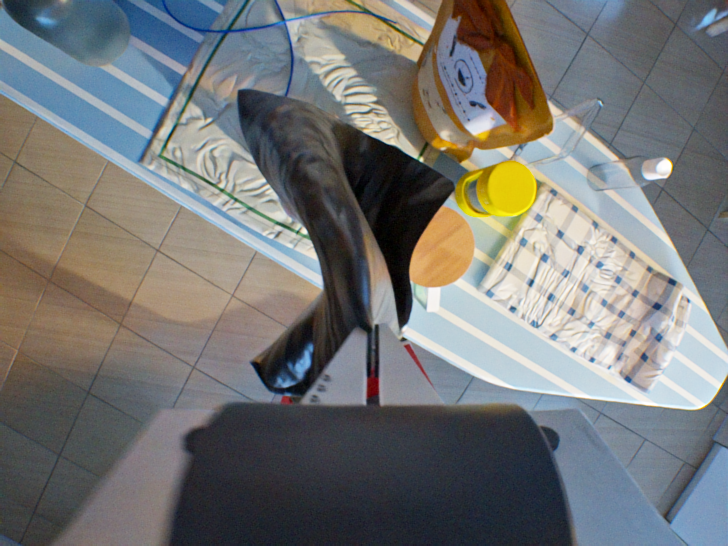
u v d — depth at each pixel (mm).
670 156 1500
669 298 545
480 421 53
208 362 1372
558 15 1378
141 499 56
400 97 495
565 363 568
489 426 52
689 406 611
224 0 454
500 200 410
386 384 120
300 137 276
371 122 495
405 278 390
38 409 1311
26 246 1244
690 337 594
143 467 62
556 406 1563
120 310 1312
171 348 1350
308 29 471
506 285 534
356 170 417
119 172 1259
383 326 170
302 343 255
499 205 411
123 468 62
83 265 1278
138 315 1322
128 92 453
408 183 405
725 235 1578
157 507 55
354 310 168
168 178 472
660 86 1461
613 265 550
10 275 1247
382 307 279
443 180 365
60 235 1255
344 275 178
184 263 1323
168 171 471
